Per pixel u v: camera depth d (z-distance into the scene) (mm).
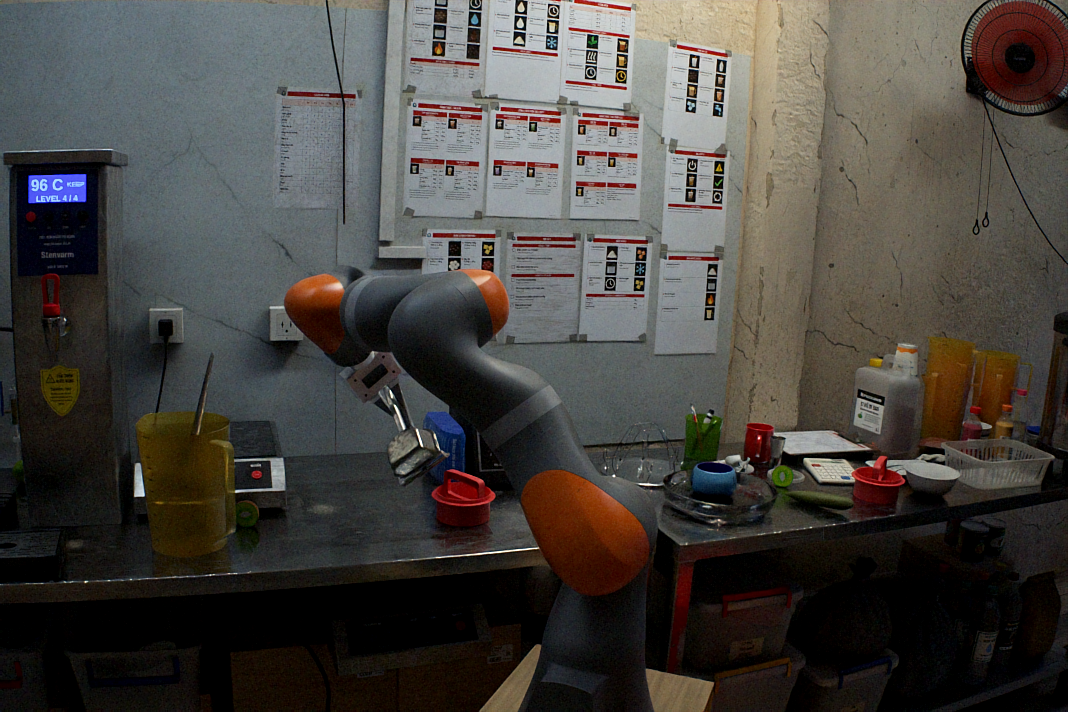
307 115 2101
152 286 2057
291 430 2260
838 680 2105
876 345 2895
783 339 2602
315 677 1824
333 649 1725
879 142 2727
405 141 2202
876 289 2844
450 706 1950
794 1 2376
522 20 2234
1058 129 3030
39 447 1630
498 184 2312
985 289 3037
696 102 2462
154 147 1987
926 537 2932
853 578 2191
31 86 1844
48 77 1855
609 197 2430
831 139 2657
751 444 2400
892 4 2638
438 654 1776
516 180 2327
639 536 1313
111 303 1685
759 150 2507
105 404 1663
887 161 2754
